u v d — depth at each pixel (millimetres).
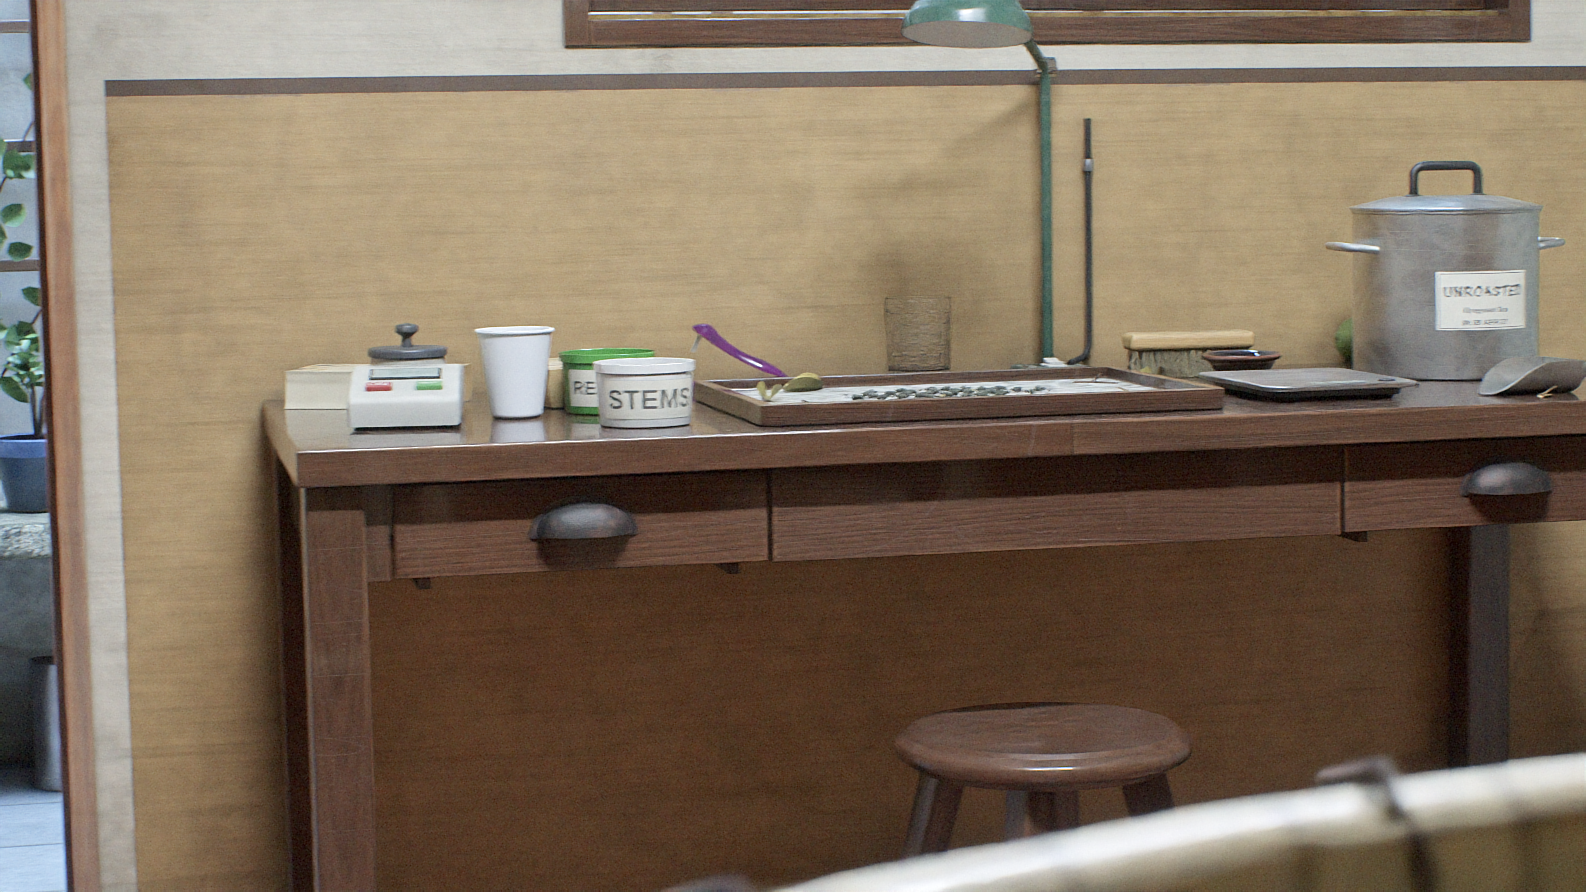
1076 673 3523
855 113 3395
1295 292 3544
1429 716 3638
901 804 3487
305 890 3259
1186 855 232
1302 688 3594
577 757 3389
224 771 3295
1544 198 3609
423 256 3294
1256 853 236
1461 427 2955
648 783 3412
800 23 3365
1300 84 3520
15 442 4730
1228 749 3578
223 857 3304
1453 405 2954
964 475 2866
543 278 3328
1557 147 3607
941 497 2863
